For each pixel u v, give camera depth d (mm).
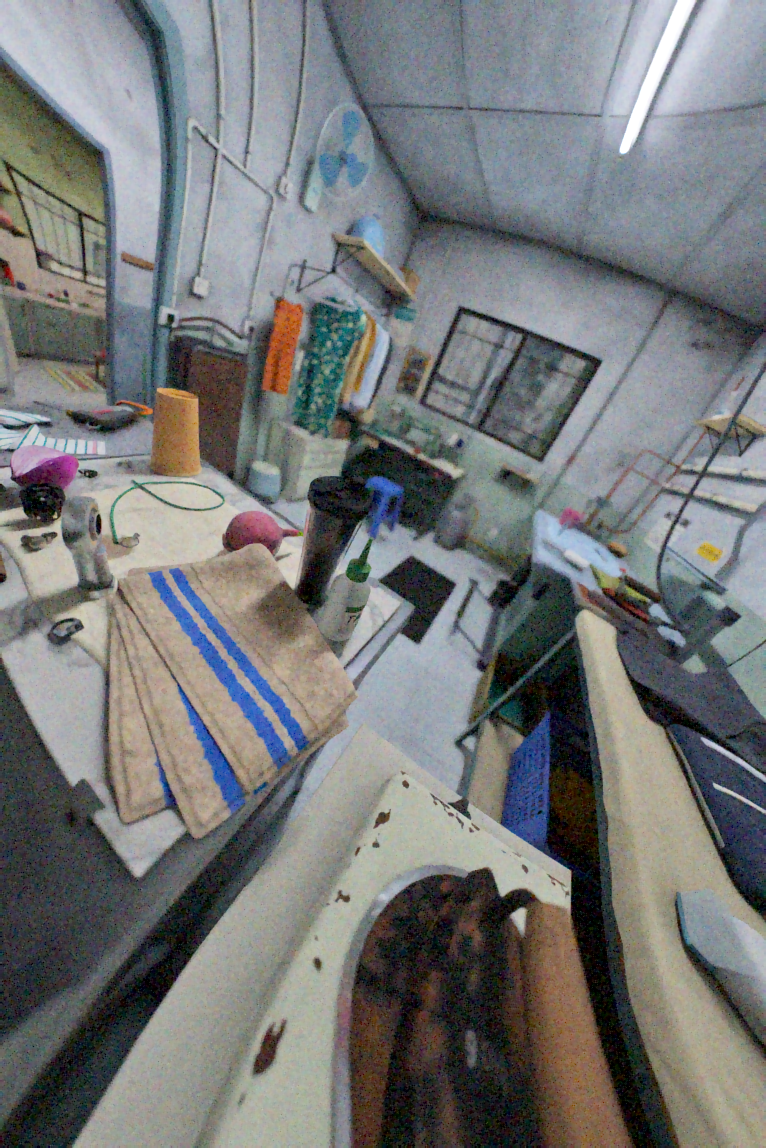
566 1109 85
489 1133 108
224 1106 113
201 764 175
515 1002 136
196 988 154
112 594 241
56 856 121
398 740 1147
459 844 245
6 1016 93
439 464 2555
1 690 164
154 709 185
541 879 236
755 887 259
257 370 1923
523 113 1056
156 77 837
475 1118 108
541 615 1484
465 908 173
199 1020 146
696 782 373
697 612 1077
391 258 2265
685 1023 176
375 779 331
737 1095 165
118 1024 335
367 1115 113
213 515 424
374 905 185
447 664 1618
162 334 1316
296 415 2334
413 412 2895
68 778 143
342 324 1900
